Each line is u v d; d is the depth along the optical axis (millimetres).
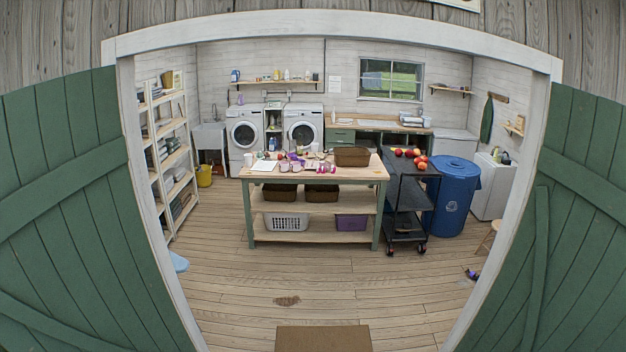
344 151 3092
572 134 631
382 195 2801
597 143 526
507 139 3557
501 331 939
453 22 686
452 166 3059
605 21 563
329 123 4505
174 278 1196
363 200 3107
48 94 477
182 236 3227
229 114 4352
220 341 1932
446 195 3036
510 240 988
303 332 2074
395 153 3101
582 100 563
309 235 3122
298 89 4746
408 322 2124
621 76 649
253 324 2134
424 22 679
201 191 4334
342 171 2805
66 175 570
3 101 335
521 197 934
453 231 3194
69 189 584
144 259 941
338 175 2717
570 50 661
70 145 587
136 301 879
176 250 2968
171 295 1143
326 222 3364
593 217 553
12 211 383
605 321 418
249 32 706
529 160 883
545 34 656
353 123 4542
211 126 4892
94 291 675
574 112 607
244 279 2641
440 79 4580
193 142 4743
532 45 682
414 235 3004
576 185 618
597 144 526
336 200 3061
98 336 654
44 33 654
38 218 481
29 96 414
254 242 3097
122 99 797
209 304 2295
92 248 686
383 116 4874
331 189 3265
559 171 693
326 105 4849
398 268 2790
